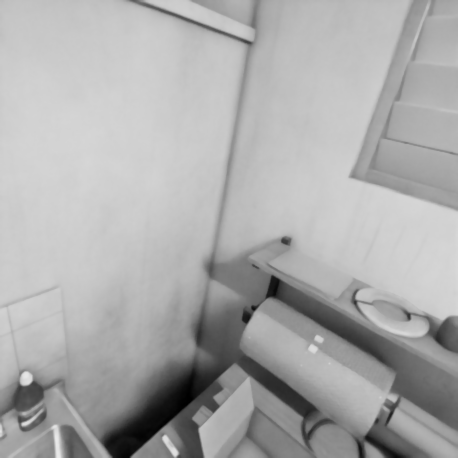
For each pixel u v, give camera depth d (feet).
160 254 4.000
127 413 4.934
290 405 4.150
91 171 2.812
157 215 3.676
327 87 3.252
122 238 3.407
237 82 3.811
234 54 3.584
